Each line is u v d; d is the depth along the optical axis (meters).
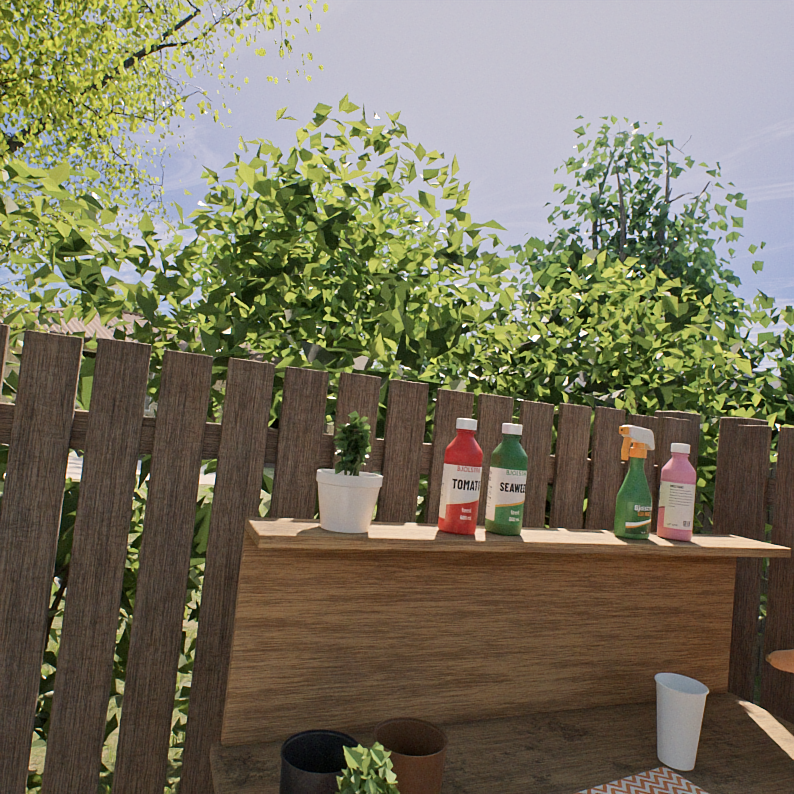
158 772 1.098
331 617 1.023
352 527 0.933
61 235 1.975
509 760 1.001
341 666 1.029
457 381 2.374
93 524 1.058
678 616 1.336
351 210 2.174
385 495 1.279
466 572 1.126
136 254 1.854
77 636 1.047
